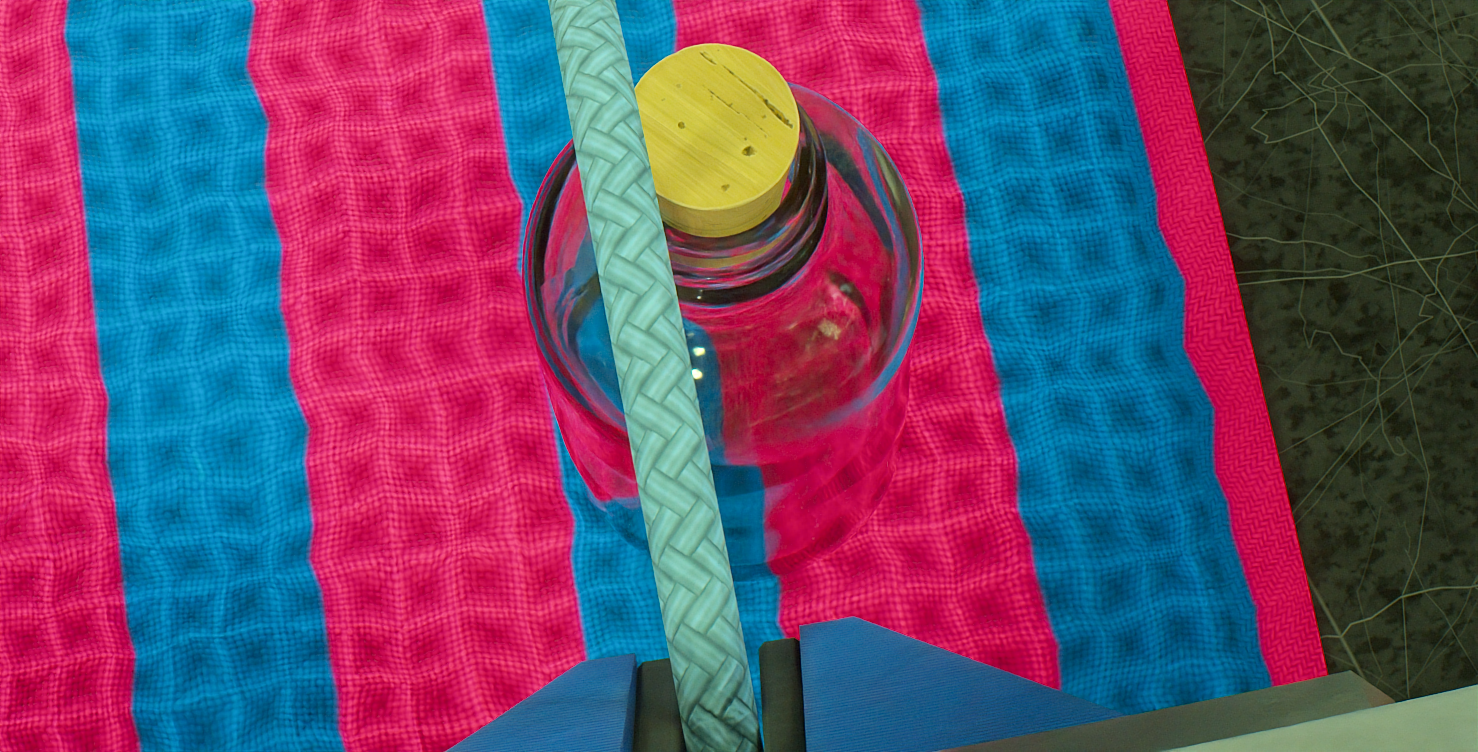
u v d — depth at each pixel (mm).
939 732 103
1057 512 314
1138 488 313
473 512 327
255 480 334
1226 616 305
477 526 327
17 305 348
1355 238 322
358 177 346
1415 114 326
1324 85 330
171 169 352
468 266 339
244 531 332
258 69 355
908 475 319
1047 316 323
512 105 346
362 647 323
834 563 317
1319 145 327
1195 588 307
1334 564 307
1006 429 319
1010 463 317
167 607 330
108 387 342
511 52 349
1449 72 327
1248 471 311
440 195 343
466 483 329
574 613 320
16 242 352
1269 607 304
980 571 313
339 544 329
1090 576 310
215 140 352
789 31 343
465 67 349
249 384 339
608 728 114
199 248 347
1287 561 306
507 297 337
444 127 347
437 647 322
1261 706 88
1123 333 320
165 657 327
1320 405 315
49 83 359
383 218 344
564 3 135
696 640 116
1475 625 301
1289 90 330
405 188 345
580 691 120
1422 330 316
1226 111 331
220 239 347
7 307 348
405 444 332
